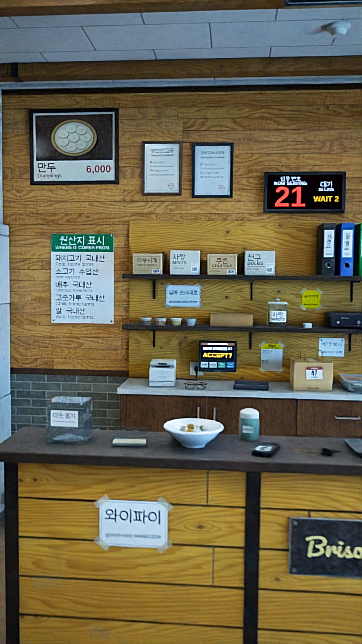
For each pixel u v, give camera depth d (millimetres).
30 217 3767
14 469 1682
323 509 1616
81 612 1699
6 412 3757
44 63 3265
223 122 3618
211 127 3626
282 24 2758
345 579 1625
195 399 3368
